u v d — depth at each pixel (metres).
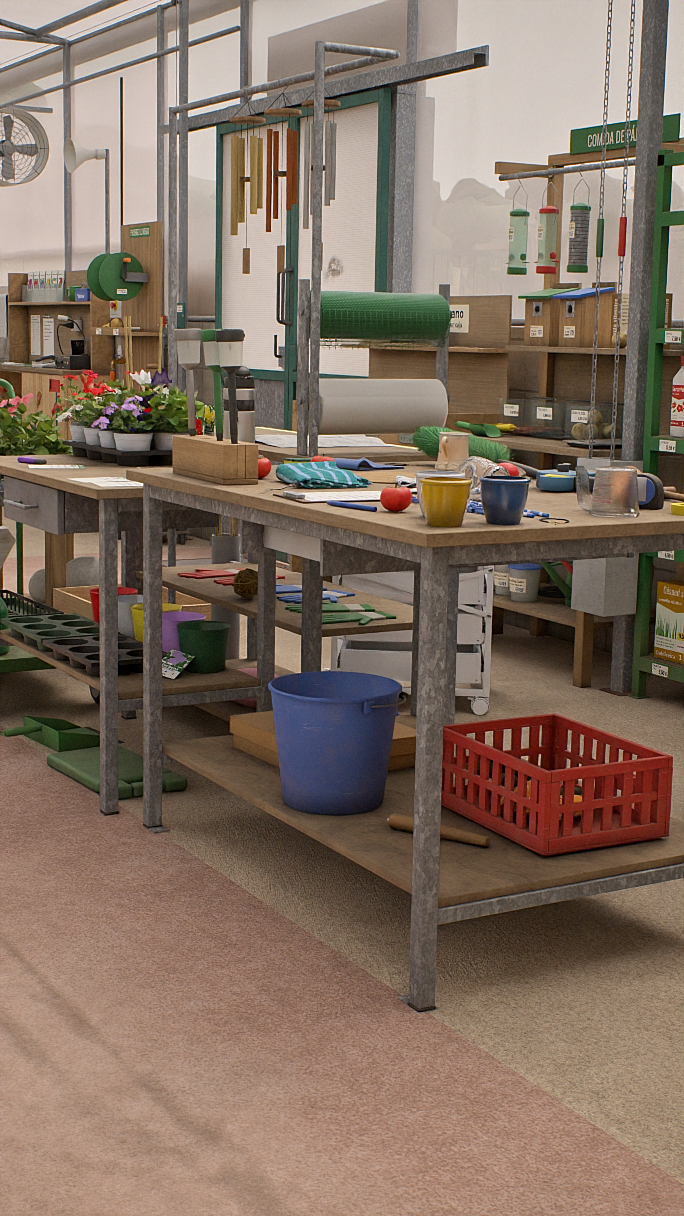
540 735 4.904
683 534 3.024
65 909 3.368
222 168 8.658
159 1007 2.893
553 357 6.328
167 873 3.602
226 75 8.869
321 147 4.014
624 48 6.048
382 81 7.179
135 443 4.460
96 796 4.179
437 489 2.778
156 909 3.378
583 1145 2.430
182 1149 2.395
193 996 2.943
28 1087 2.580
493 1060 2.708
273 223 8.210
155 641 3.847
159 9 9.496
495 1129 2.474
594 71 6.208
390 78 7.121
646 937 3.275
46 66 11.205
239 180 4.821
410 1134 2.453
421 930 2.868
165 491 3.698
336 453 4.281
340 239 7.648
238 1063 2.679
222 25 8.869
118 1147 2.397
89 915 3.337
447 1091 2.594
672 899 3.499
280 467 3.558
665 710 5.263
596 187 6.239
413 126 7.288
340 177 7.610
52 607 5.975
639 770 3.184
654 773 3.255
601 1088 2.615
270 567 4.138
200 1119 2.487
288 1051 2.727
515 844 3.199
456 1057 2.717
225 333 3.432
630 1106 2.556
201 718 5.034
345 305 4.140
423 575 2.784
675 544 3.019
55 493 4.116
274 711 3.402
